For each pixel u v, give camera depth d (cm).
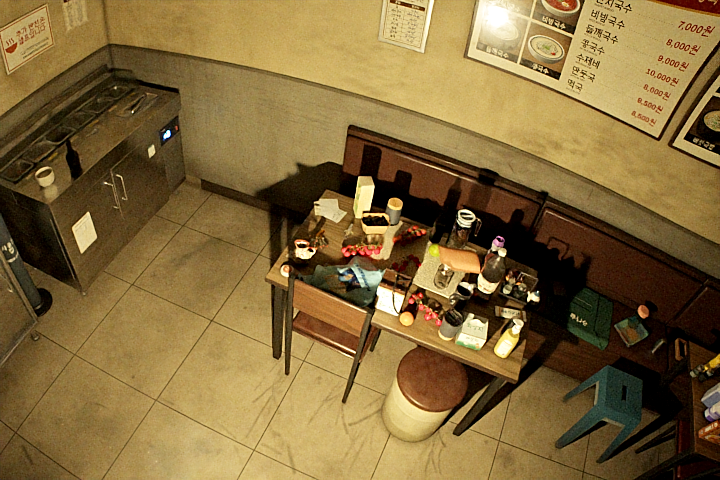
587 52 173.2
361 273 215.8
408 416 228.5
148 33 283.2
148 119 281.6
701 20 139.7
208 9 253.3
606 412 208.8
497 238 221.5
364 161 274.9
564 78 188.8
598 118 194.3
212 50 274.4
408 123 253.5
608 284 246.0
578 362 259.5
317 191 320.4
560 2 163.9
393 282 204.0
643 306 229.0
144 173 301.9
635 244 222.3
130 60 306.1
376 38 225.5
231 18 252.2
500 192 245.5
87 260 281.3
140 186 303.5
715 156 168.5
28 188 241.5
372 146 265.1
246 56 268.0
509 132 227.4
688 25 142.7
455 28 201.8
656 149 185.7
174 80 303.9
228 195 361.2
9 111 249.6
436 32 208.2
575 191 229.0
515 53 193.6
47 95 273.2
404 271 226.2
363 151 270.2
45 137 256.9
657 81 162.8
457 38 205.2
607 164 207.8
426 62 222.7
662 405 243.8
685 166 181.7
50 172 241.0
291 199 336.4
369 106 257.1
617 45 162.8
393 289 200.2
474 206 260.3
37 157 268.7
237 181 347.6
